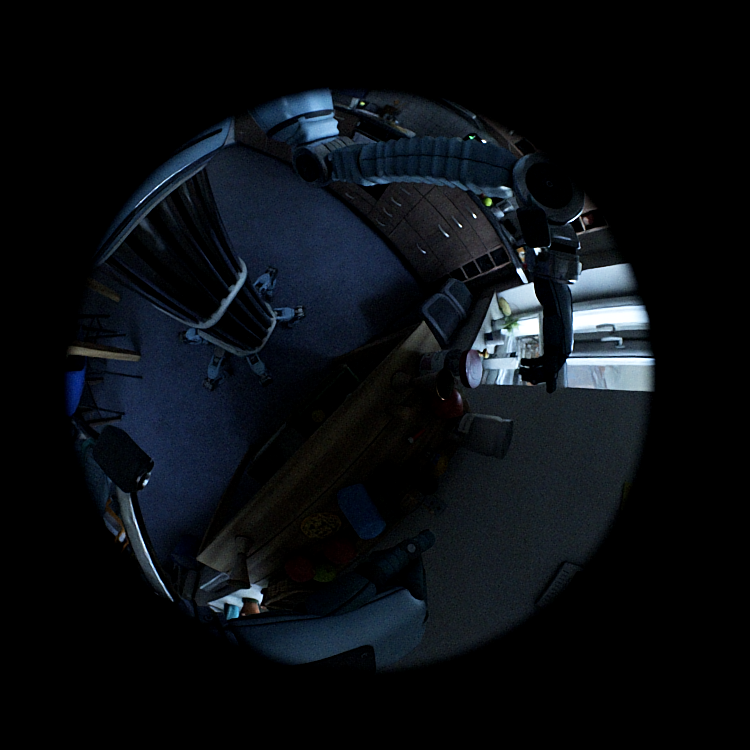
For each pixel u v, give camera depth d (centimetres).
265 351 88.6
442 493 34.8
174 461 58.0
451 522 26.4
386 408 29.9
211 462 72.2
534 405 30.1
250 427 85.4
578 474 9.5
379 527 18.9
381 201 81.2
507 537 14.2
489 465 30.9
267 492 21.2
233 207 60.8
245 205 65.3
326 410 96.2
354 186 76.8
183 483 59.1
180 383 63.9
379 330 119.9
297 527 23.0
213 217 11.6
